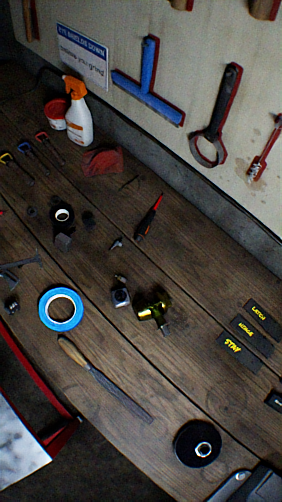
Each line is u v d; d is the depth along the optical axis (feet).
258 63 1.749
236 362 2.344
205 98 2.266
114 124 3.602
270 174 2.177
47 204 3.231
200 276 2.821
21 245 2.948
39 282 2.743
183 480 1.745
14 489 3.387
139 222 3.142
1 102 4.123
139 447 1.930
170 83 2.455
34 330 2.483
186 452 1.793
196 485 1.710
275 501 1.355
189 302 2.675
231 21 1.710
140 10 2.205
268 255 2.774
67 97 4.104
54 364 2.322
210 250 2.977
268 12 1.411
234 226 2.956
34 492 3.395
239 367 2.316
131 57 2.617
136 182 3.425
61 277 2.782
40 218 3.132
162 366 2.342
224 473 1.758
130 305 2.654
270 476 1.499
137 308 2.476
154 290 2.739
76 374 2.283
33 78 4.487
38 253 2.909
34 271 2.802
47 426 4.144
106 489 3.517
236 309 2.629
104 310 2.621
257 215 2.522
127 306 2.648
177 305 2.659
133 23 2.347
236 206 2.650
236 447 1.892
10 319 2.524
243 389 2.198
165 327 2.430
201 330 2.523
